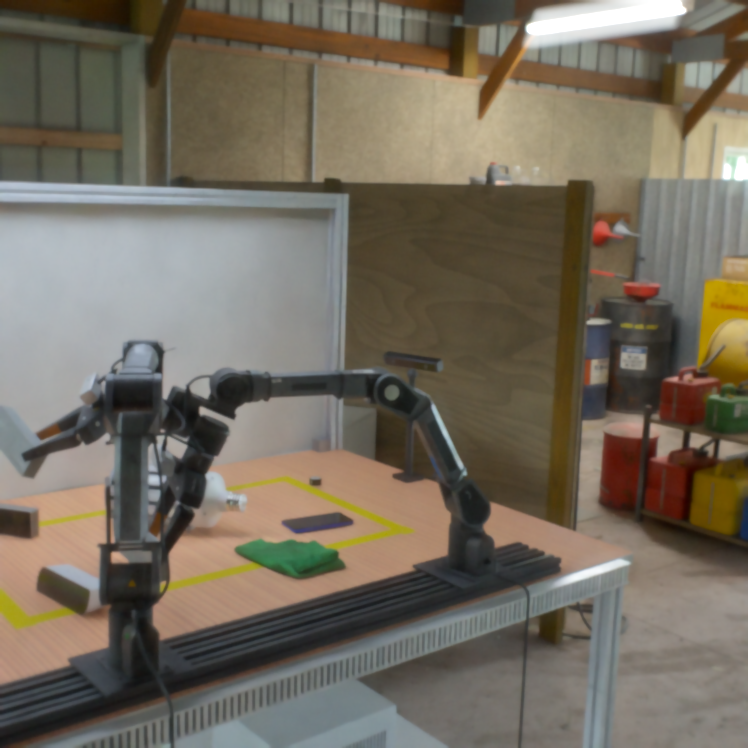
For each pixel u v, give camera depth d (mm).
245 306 2648
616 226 8218
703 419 5049
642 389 7922
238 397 1645
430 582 1818
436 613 1757
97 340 2407
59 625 1661
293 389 1684
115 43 5607
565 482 3645
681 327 8181
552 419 3671
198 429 1643
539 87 7754
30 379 2313
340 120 6429
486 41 7348
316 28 6399
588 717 2162
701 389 4990
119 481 1440
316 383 1696
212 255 2567
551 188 3634
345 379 1711
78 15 5461
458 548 1842
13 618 1682
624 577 2042
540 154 7594
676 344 8244
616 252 8323
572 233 3525
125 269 2421
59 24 5249
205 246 2549
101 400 1798
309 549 2022
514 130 7388
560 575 1955
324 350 2841
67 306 2348
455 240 4059
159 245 2470
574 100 7731
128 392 1498
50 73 5536
